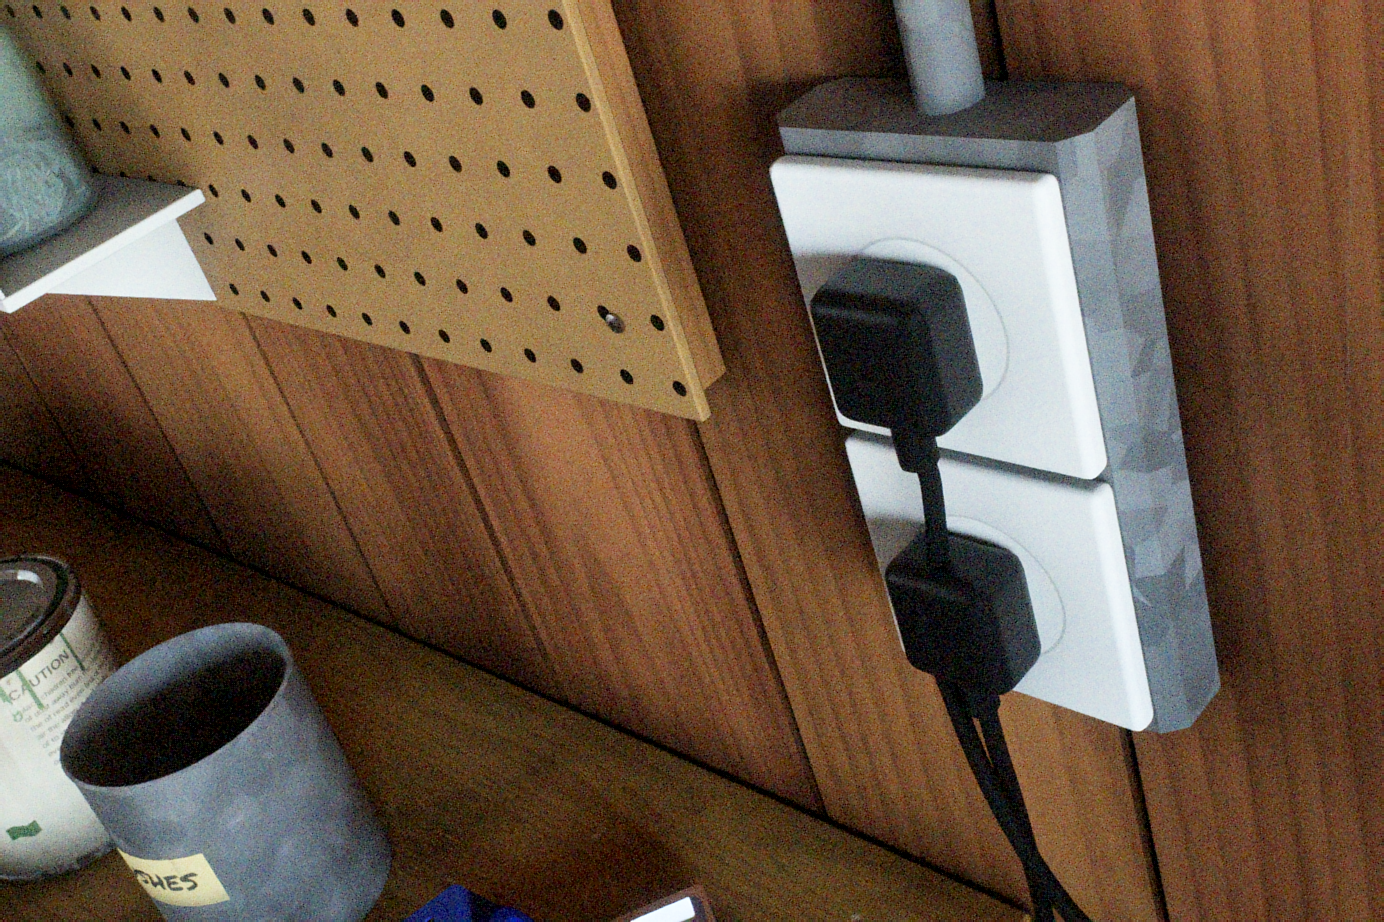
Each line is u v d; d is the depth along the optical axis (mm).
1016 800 488
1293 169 366
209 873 673
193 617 975
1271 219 377
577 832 727
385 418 757
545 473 685
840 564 577
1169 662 449
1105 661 445
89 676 791
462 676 848
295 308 691
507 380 661
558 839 727
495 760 784
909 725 608
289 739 676
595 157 490
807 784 689
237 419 884
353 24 536
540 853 723
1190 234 394
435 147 546
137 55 652
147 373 935
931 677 579
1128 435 409
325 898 702
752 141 480
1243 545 442
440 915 615
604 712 785
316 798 691
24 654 760
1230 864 526
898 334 387
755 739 697
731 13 456
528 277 554
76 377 1022
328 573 928
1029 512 431
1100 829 564
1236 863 524
